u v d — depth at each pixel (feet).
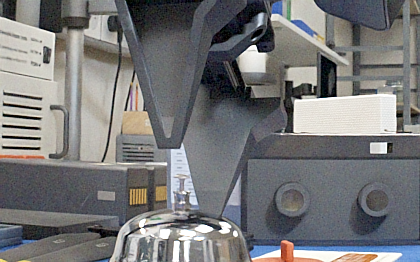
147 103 1.291
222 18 1.342
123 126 5.791
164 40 1.350
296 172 2.205
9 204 2.710
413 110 17.338
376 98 3.422
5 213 2.377
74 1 5.003
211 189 1.503
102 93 6.386
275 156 2.210
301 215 2.155
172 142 1.267
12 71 3.763
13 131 3.697
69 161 2.804
